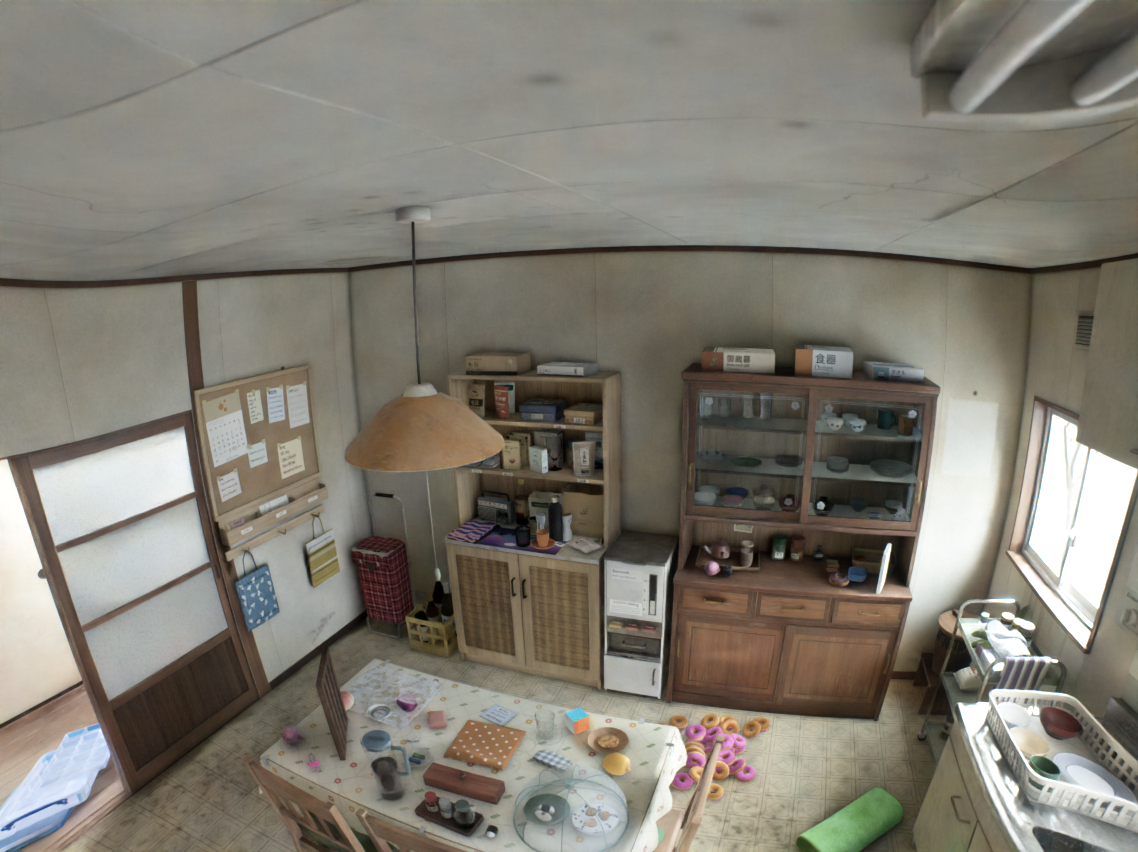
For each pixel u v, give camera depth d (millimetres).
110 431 2071
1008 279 2368
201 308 2521
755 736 2707
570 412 3064
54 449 1844
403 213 1373
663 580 2902
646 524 3333
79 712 2610
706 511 2878
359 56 434
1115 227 1117
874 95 519
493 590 3265
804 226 1832
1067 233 1225
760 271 2812
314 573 3398
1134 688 1463
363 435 1455
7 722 2543
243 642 2859
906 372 2447
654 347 3084
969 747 1499
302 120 588
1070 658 1771
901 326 2634
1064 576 2026
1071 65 341
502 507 3461
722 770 2448
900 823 1998
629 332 3108
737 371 2691
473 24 399
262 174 814
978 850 1350
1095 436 1290
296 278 3158
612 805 1585
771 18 376
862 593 2590
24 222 880
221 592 2745
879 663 2638
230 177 788
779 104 602
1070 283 1945
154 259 1599
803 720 2815
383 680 2209
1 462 2450
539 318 3253
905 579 2617
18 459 1730
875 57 421
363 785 1619
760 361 2652
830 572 2833
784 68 483
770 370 2649
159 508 2364
